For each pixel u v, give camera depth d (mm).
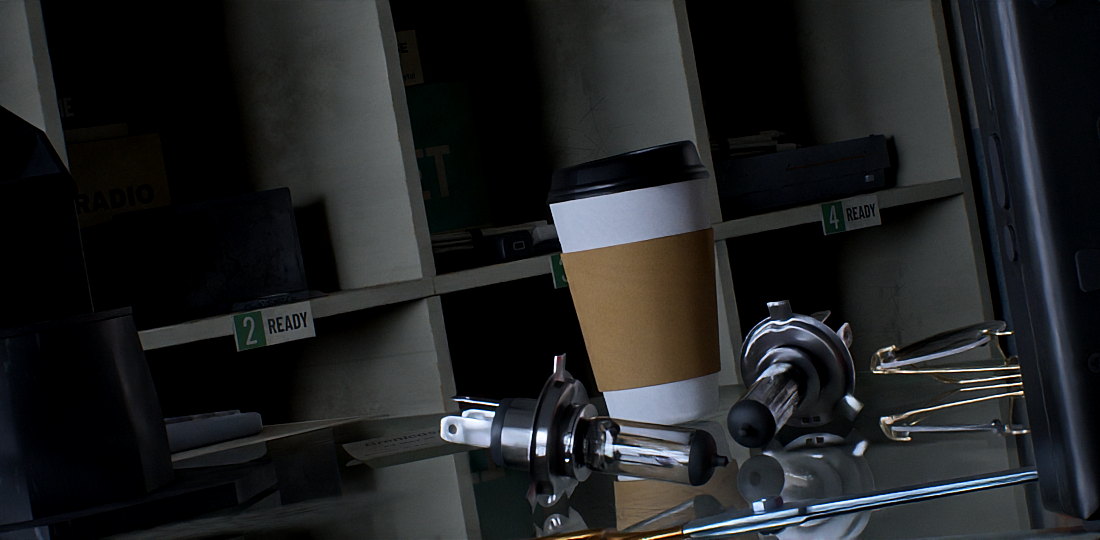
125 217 2814
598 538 803
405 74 3276
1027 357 679
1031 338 673
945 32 3385
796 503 777
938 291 3428
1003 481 752
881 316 3503
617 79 3220
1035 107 658
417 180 2906
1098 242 659
